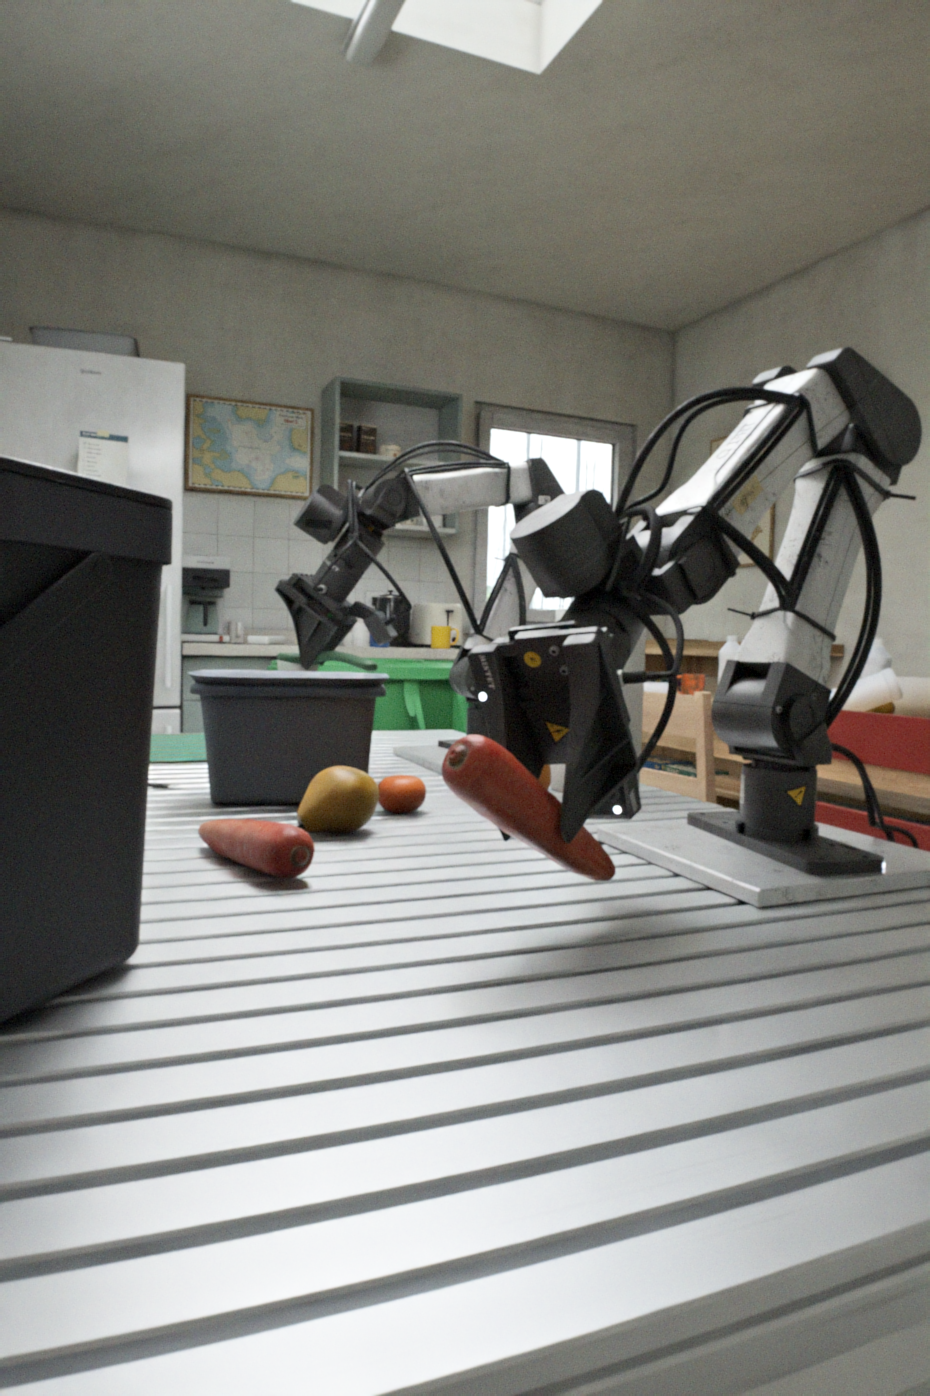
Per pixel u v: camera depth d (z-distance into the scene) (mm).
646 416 4464
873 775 1914
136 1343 220
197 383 3601
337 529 1210
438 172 2993
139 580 447
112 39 2295
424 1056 384
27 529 368
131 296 3475
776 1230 269
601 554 616
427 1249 258
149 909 577
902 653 3238
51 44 2310
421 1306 235
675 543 640
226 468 3658
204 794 1004
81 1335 218
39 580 383
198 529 3645
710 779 1880
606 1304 237
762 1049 397
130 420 2888
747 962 510
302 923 560
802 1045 404
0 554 361
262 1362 213
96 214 3325
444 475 1266
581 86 2482
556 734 597
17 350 2737
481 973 484
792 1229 270
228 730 929
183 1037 394
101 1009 419
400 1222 271
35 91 2526
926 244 3105
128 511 429
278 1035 400
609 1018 429
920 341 3143
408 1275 248
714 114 2591
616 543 633
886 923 588
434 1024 420
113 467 2822
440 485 1261
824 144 2718
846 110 2530
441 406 3956
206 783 1079
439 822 888
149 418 2911
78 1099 336
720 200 3116
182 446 2962
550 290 4008
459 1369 213
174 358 3558
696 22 2187
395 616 1247
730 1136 324
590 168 2936
